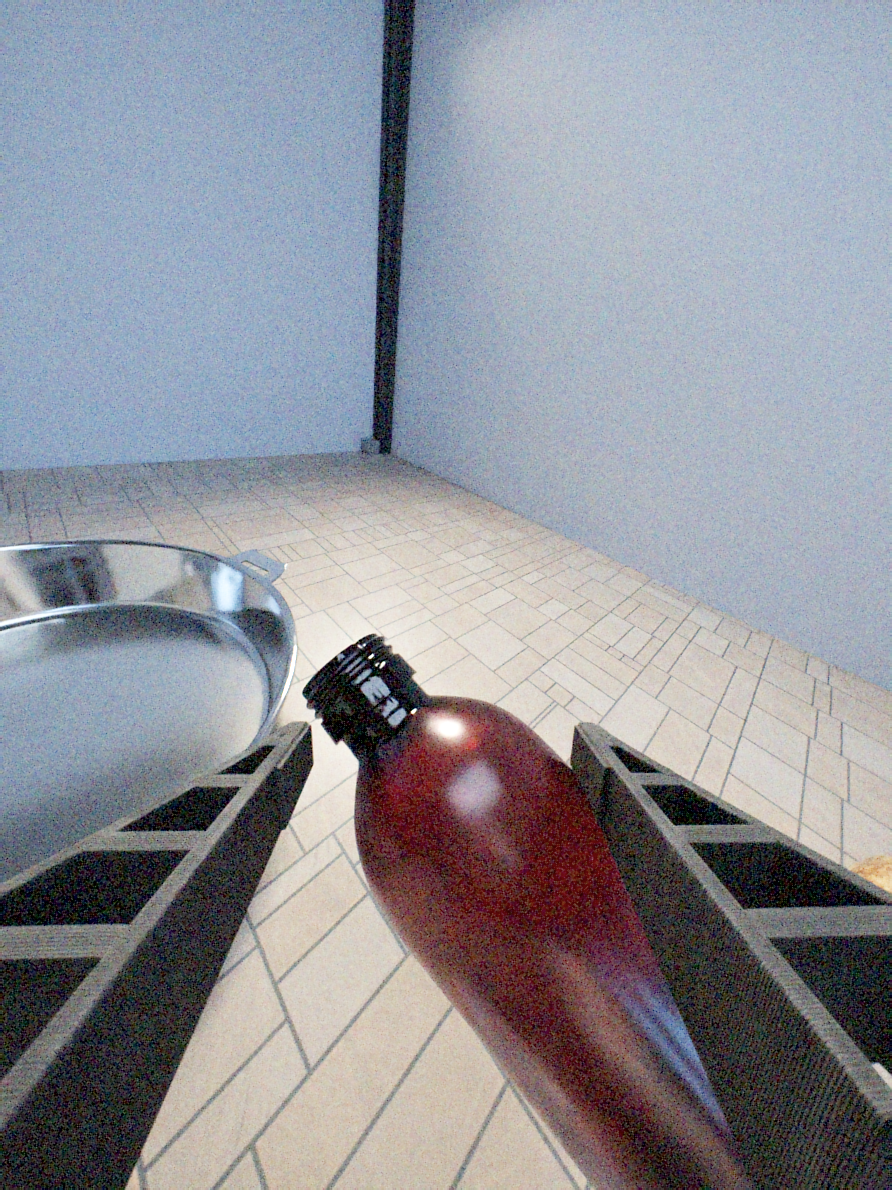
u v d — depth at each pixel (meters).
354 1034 0.133
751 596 0.418
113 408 0.490
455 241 0.545
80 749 0.194
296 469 0.622
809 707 0.323
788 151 0.308
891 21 0.259
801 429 0.351
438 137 0.516
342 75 0.490
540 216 0.455
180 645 0.263
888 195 0.281
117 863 0.053
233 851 0.058
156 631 0.270
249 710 0.229
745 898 0.060
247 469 0.585
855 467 0.334
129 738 0.203
